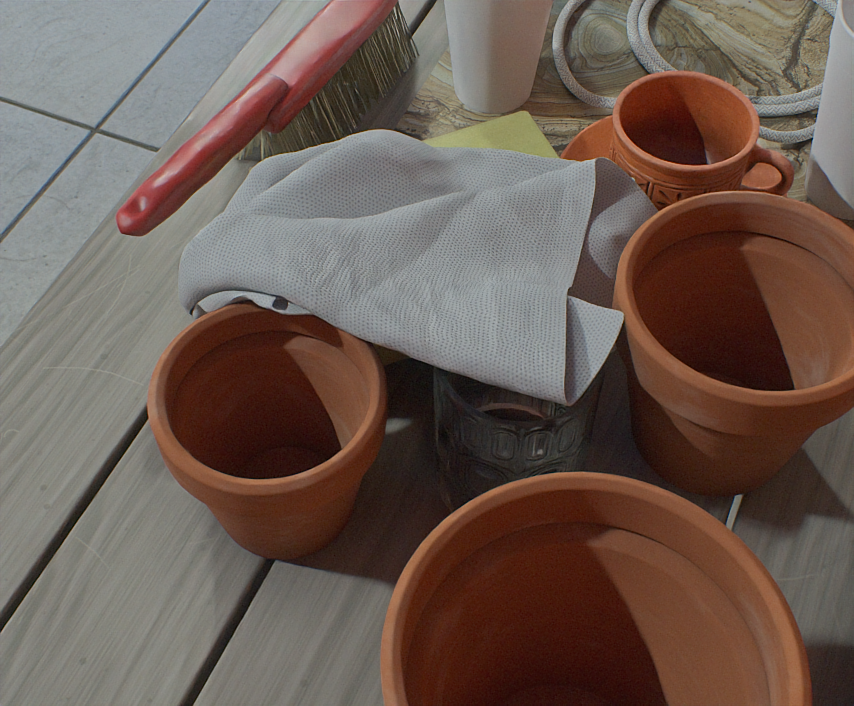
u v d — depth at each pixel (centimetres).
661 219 59.6
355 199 65.0
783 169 70.4
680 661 51.5
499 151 68.8
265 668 58.6
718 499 64.2
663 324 64.3
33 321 71.1
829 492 64.5
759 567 46.2
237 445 63.2
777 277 62.7
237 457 63.6
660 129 76.0
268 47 85.8
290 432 64.3
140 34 210.5
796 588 61.2
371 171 65.1
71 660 58.8
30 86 202.4
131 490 64.4
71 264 73.8
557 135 80.3
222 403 61.1
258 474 64.1
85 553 62.2
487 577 50.2
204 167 69.0
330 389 61.0
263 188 66.0
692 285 63.6
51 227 183.7
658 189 70.0
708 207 60.5
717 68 84.3
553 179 66.8
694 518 47.5
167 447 54.1
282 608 60.4
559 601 53.0
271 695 57.8
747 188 73.0
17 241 182.0
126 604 60.5
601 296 65.0
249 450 64.1
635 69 84.3
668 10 88.1
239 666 58.6
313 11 88.2
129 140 195.8
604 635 54.1
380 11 79.2
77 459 65.5
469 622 51.0
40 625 59.9
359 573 61.6
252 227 60.1
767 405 53.3
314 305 56.4
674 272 62.3
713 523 47.2
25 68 205.1
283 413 63.4
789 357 64.3
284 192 64.5
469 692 53.6
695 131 75.6
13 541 62.6
